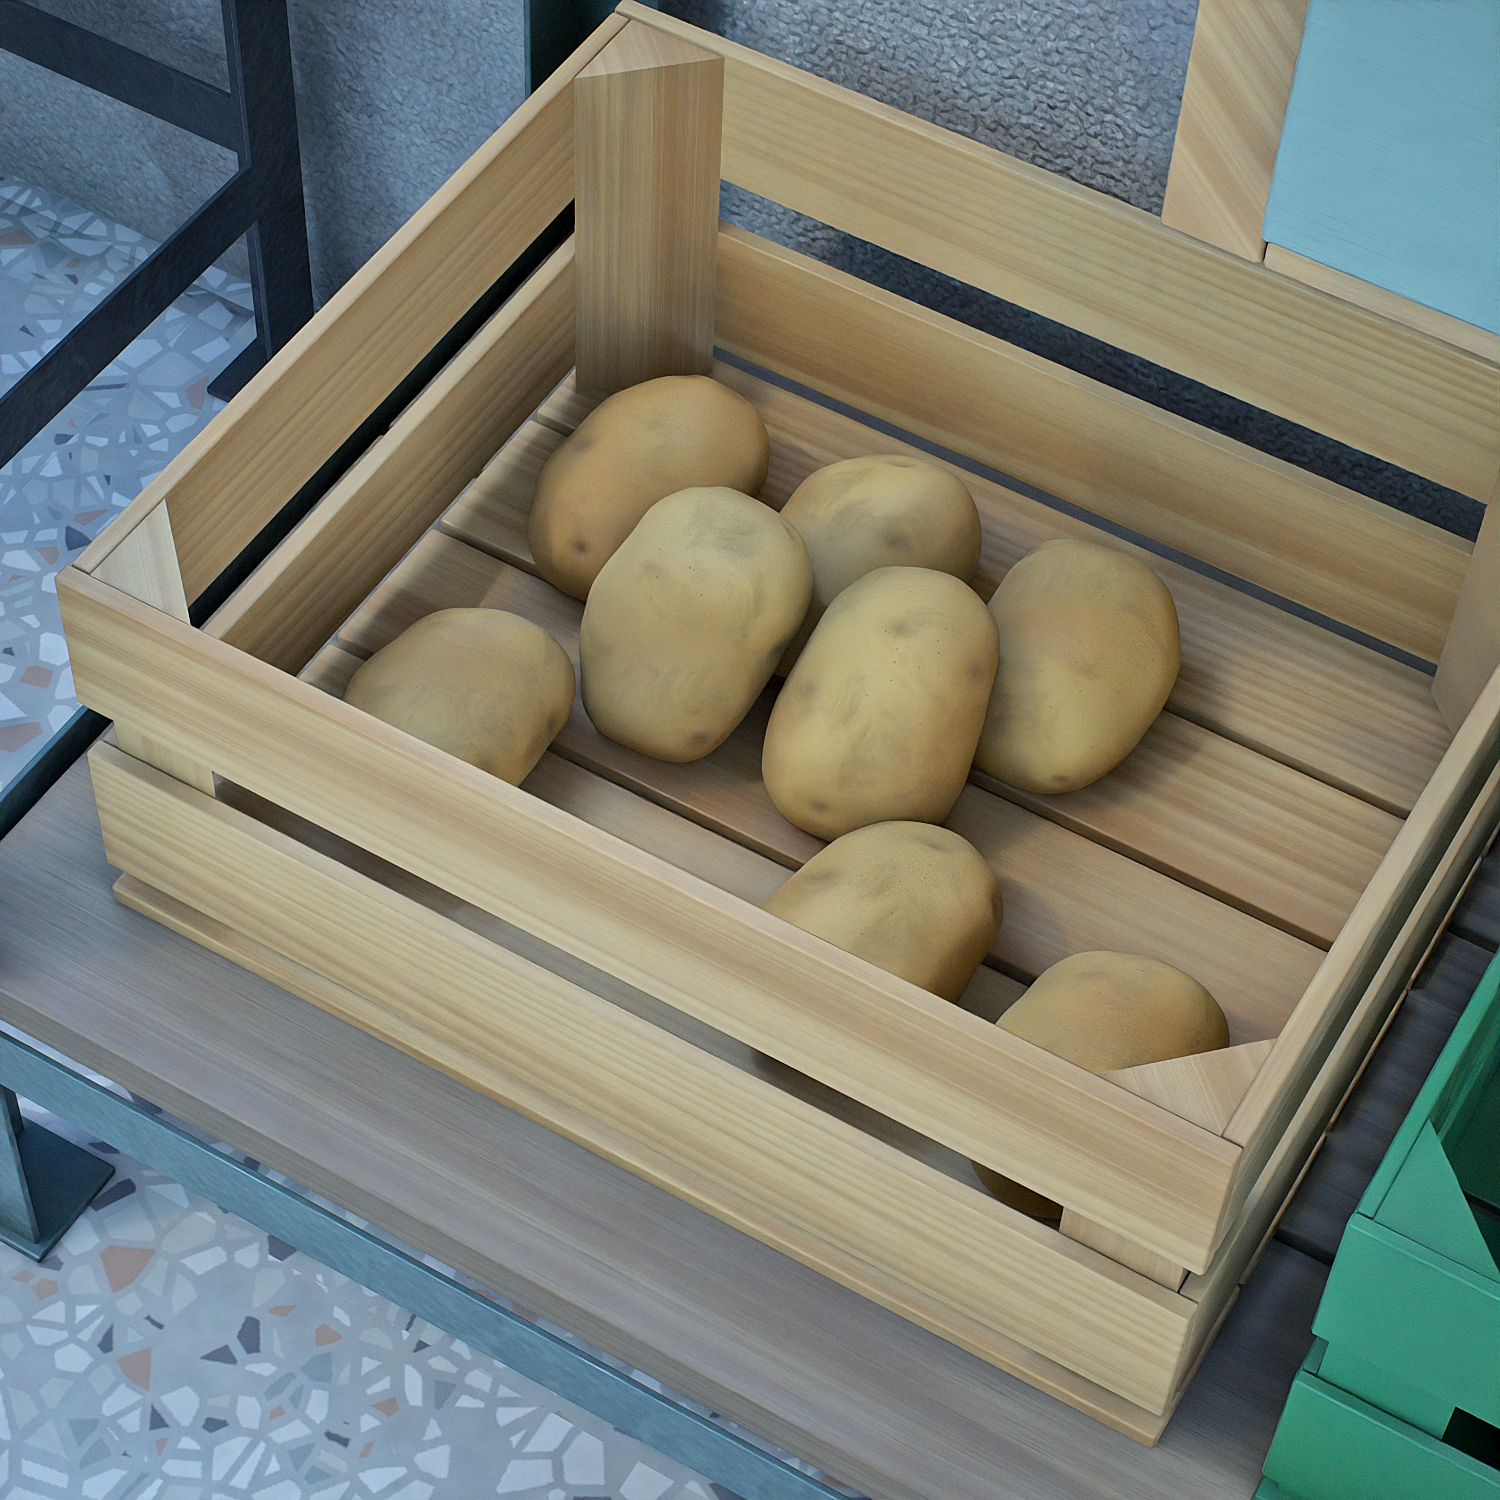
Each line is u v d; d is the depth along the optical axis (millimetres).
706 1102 923
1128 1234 856
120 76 1320
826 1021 861
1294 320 1015
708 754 1067
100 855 1041
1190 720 1090
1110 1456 925
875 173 1066
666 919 868
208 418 1376
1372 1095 1004
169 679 918
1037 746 1033
